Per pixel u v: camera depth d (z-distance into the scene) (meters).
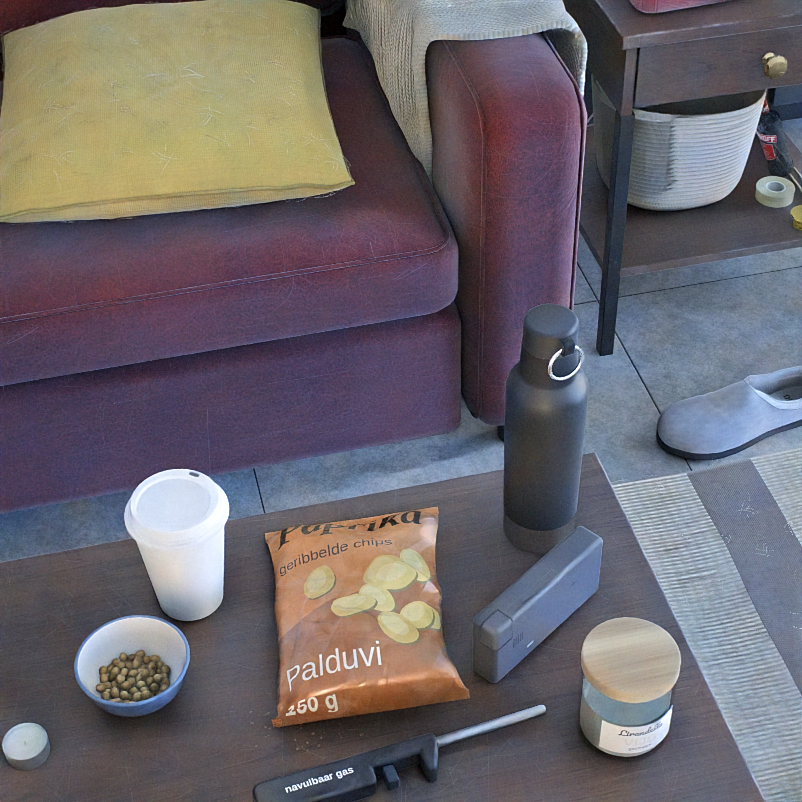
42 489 2.006
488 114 1.794
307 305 1.874
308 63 1.983
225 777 1.274
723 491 2.132
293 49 1.990
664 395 2.293
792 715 1.844
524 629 1.328
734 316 2.431
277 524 1.492
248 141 1.837
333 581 1.373
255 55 1.949
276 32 2.012
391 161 2.010
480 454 2.206
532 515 1.418
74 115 1.856
